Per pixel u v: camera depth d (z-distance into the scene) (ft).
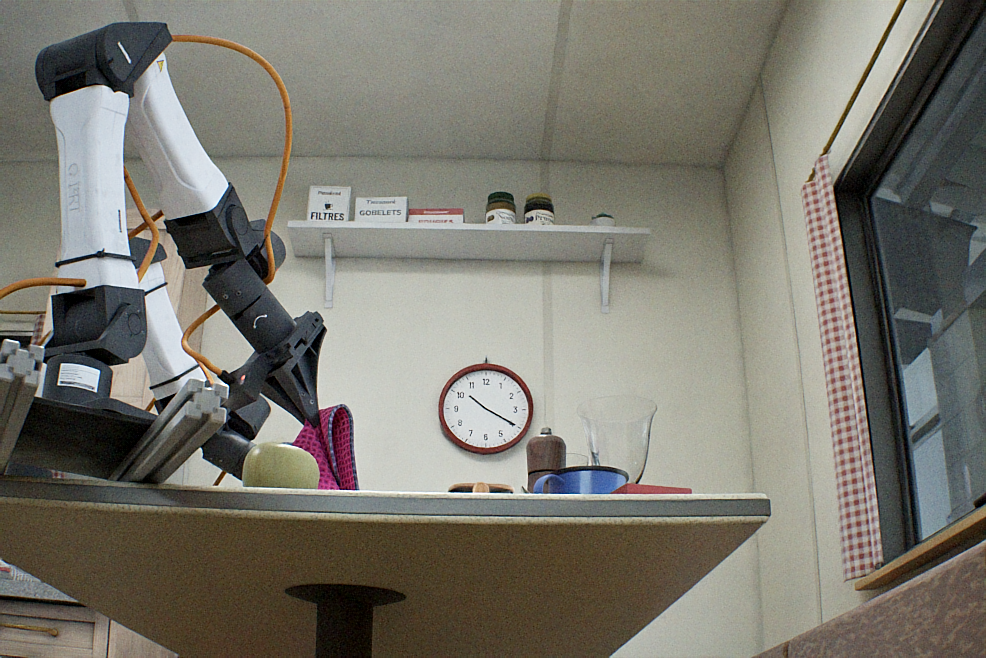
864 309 7.747
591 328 11.102
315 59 10.249
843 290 7.519
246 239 3.874
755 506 2.960
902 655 5.882
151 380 4.809
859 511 7.258
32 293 11.087
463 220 11.093
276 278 11.234
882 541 7.028
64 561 3.649
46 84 3.202
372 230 10.804
